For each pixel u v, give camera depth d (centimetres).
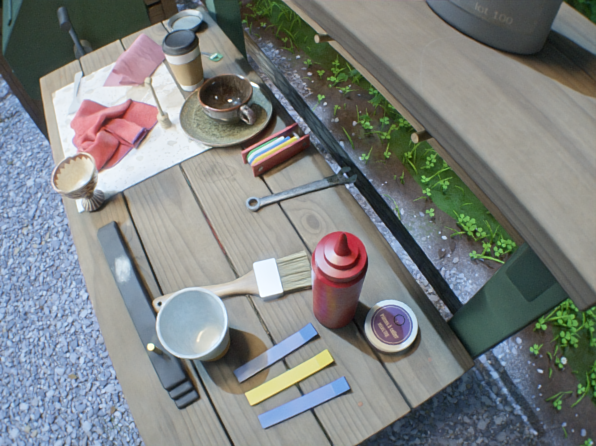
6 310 140.2
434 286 95.3
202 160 65.7
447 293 93.3
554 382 120.8
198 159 65.8
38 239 154.8
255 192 62.3
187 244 58.4
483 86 19.2
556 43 21.2
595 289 14.1
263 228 59.2
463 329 49.9
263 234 58.8
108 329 52.7
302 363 49.3
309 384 48.6
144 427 46.4
